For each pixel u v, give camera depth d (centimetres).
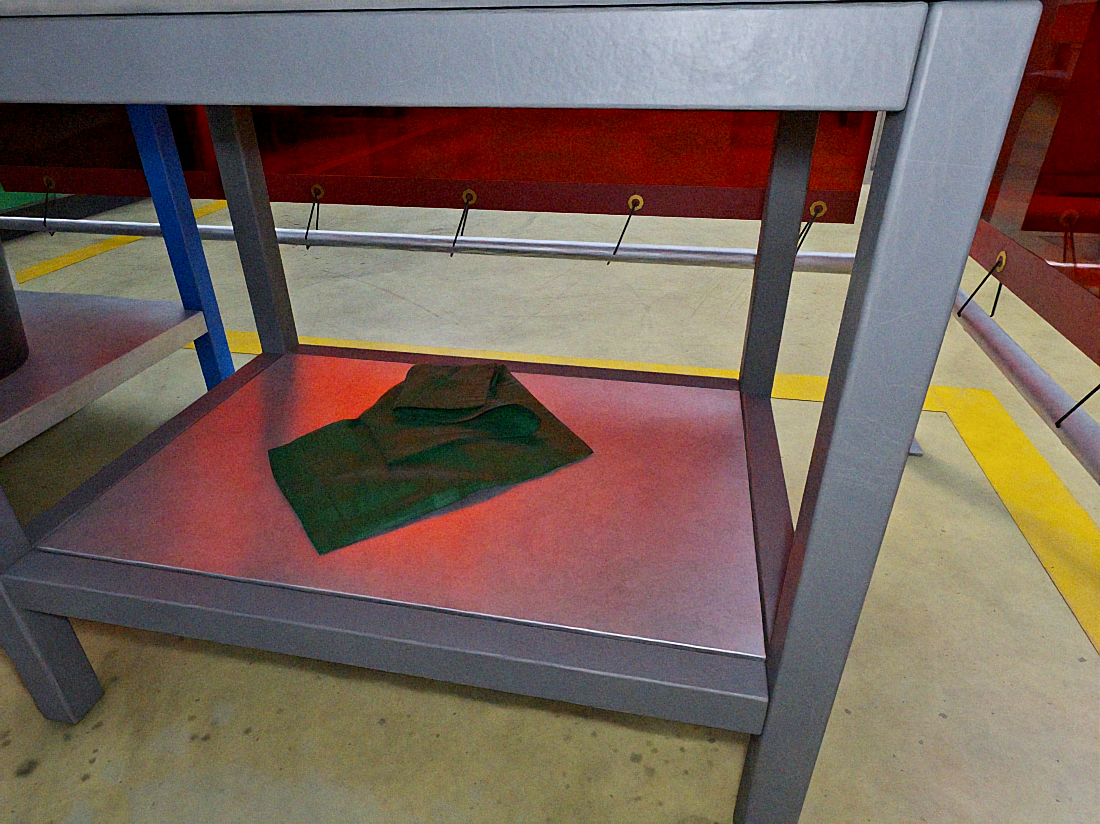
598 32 21.7
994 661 54.7
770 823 39.1
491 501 49.5
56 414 67.8
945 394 94.4
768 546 44.9
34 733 49.9
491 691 52.7
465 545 45.3
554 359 105.7
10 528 43.8
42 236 174.7
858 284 24.8
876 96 21.0
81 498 50.4
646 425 58.9
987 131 20.6
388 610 40.3
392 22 22.8
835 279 138.4
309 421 60.0
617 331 115.6
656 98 22.2
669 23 21.1
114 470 53.6
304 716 50.9
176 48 24.7
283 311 71.9
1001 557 65.4
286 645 40.6
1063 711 50.7
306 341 112.9
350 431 56.7
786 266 57.9
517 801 45.1
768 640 38.1
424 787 46.0
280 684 53.5
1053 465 79.0
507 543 45.4
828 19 20.3
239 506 49.3
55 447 84.7
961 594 61.2
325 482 50.8
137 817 44.5
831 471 27.3
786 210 55.8
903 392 25.1
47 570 43.6
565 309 125.0
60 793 45.9
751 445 55.9
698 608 40.2
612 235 170.0
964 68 20.0
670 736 49.2
